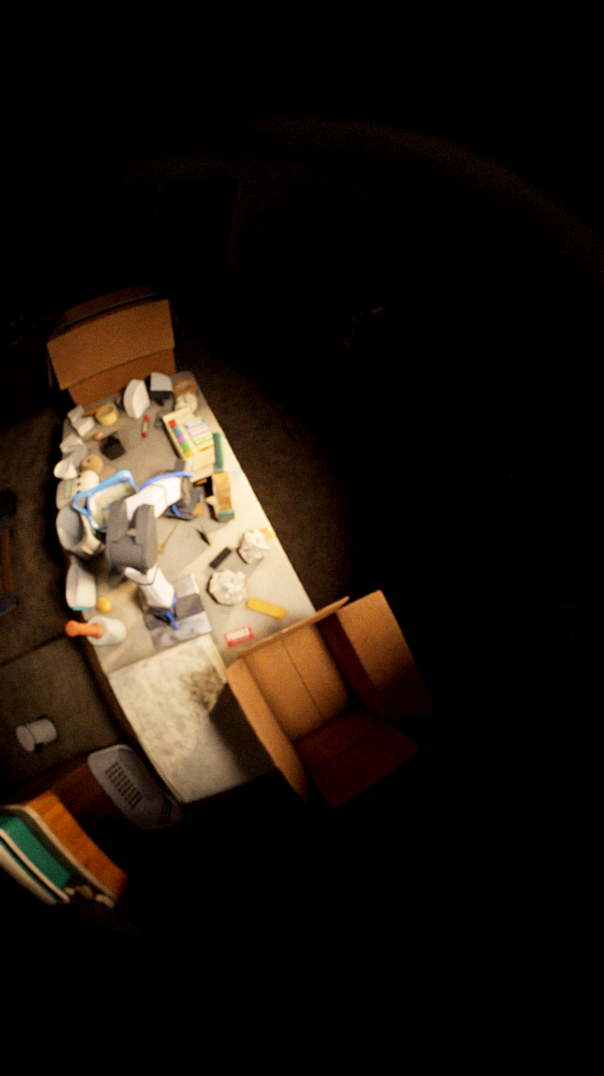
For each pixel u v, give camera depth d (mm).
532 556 2343
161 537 821
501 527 2016
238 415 2003
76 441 807
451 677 1637
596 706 972
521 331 1893
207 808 675
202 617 759
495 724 1562
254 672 742
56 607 1200
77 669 1118
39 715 893
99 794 659
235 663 504
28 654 1018
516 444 2529
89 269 848
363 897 668
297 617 837
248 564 860
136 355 849
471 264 1897
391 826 1121
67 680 1068
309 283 2679
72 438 806
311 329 2870
